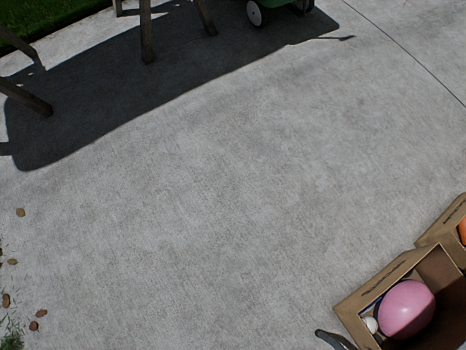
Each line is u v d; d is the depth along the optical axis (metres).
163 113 1.257
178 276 0.972
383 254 1.002
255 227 1.048
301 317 0.916
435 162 1.166
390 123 1.247
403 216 1.063
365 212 1.071
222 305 0.933
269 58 1.402
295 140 1.201
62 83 1.353
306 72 1.365
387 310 0.849
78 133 1.217
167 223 1.051
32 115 1.268
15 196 1.085
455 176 1.137
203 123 1.233
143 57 1.378
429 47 1.496
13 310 0.892
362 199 1.093
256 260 0.999
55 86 1.346
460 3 1.728
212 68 1.371
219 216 1.065
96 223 1.045
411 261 0.807
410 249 1.008
